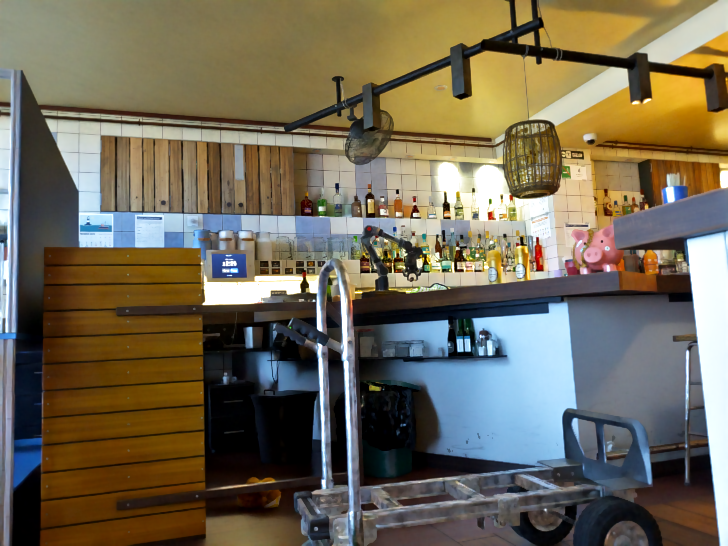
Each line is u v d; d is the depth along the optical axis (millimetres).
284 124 5068
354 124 4679
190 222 4706
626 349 3011
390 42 3780
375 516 1595
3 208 4317
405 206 5533
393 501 1766
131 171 4625
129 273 2380
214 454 4174
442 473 3273
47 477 2202
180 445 2364
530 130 3031
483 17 3534
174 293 2426
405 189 5554
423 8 3406
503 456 3132
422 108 4905
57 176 3062
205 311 2423
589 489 1801
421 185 5614
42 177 2636
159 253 2426
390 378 3690
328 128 5195
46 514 2185
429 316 3499
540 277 5386
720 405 918
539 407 3007
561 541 2138
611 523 1694
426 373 3502
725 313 908
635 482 1813
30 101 2383
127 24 3424
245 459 3939
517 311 3110
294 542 2264
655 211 996
